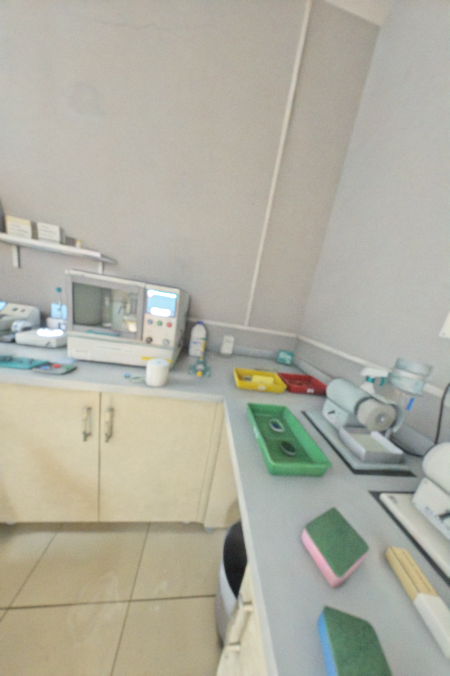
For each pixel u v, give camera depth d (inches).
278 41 40.41
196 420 31.32
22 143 39.97
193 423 31.40
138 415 29.92
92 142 41.20
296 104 43.52
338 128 45.62
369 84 42.59
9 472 29.92
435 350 23.90
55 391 27.47
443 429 22.11
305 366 50.37
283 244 50.93
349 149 46.35
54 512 32.80
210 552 35.69
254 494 14.82
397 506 15.30
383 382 28.24
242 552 33.28
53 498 32.06
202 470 34.08
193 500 35.63
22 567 30.00
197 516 36.78
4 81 37.37
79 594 28.38
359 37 41.74
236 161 45.01
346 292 40.59
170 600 29.30
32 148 40.35
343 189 46.48
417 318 26.42
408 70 33.30
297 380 42.08
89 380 27.32
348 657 7.63
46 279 46.81
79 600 27.85
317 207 49.55
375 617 9.58
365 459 19.43
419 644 8.98
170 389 28.80
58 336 37.34
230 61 40.36
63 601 27.53
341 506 15.08
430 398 23.72
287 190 47.76
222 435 31.52
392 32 38.11
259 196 47.41
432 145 27.66
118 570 31.44
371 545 12.73
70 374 28.07
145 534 36.66
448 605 10.48
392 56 37.25
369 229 36.87
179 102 41.13
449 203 24.62
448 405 20.93
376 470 19.50
